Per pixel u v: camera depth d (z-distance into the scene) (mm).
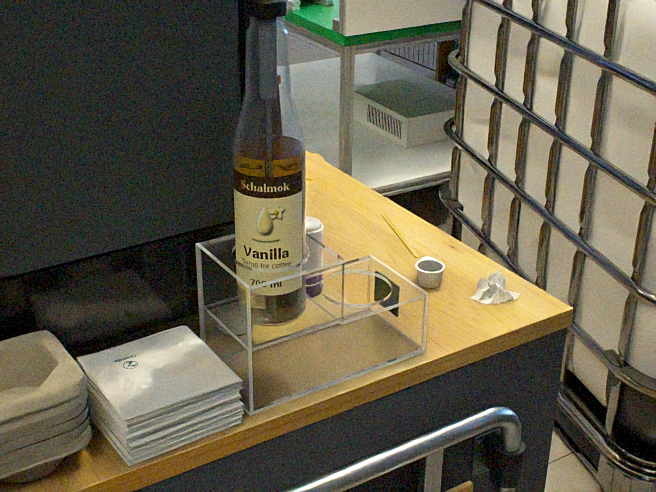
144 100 938
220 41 958
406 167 3489
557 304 1203
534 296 1220
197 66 955
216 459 973
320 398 1024
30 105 880
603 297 2268
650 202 1994
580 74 2244
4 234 913
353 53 3072
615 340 2242
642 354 2159
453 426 1106
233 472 995
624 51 2070
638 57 2026
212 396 956
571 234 2309
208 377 965
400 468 1137
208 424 965
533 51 2408
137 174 964
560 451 2457
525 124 2492
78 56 886
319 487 1016
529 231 2571
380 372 1068
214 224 1036
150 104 943
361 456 1092
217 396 958
